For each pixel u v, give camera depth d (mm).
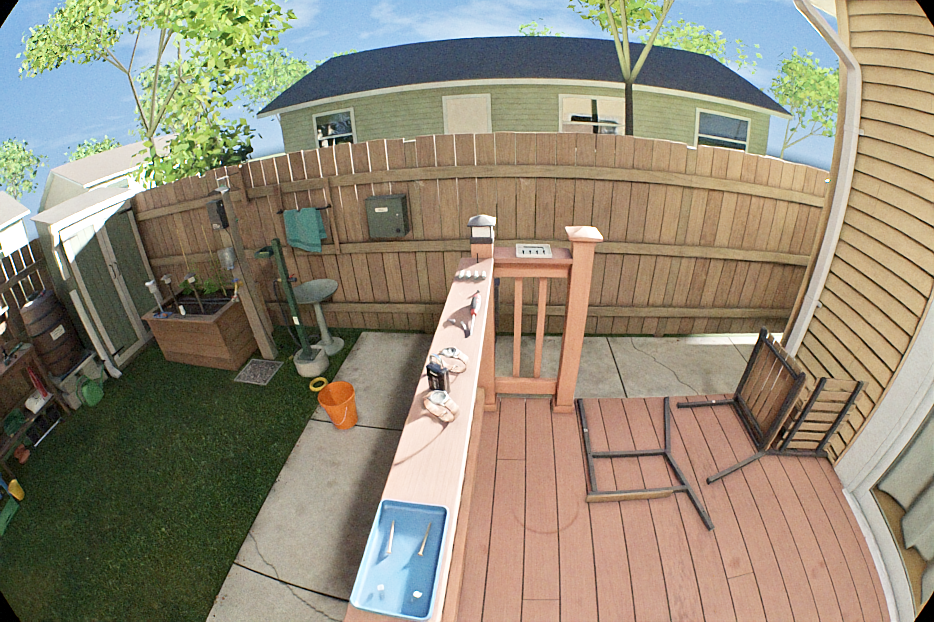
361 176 2686
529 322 3238
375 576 448
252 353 3204
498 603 1062
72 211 2199
